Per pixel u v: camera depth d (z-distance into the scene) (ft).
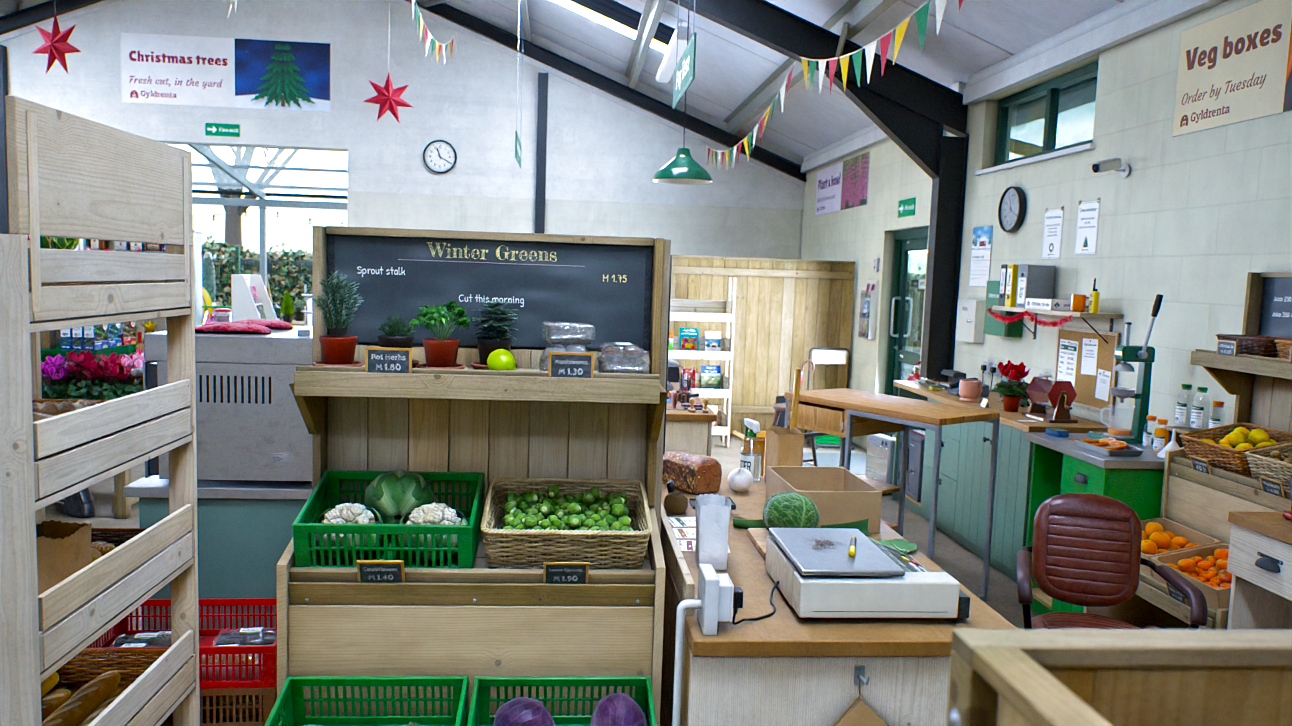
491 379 6.938
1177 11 14.303
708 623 6.436
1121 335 15.933
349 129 36.077
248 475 9.963
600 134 36.855
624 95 36.569
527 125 36.596
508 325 7.571
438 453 7.916
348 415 7.824
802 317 30.535
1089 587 10.923
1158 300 14.203
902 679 6.573
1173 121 14.681
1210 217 13.802
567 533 6.976
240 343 9.819
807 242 36.942
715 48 28.252
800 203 37.761
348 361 7.191
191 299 7.765
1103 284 16.507
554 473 8.013
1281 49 12.483
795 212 37.781
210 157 42.120
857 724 6.483
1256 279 12.639
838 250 32.691
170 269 7.338
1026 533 16.019
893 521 20.549
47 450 5.651
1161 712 2.890
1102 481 13.012
